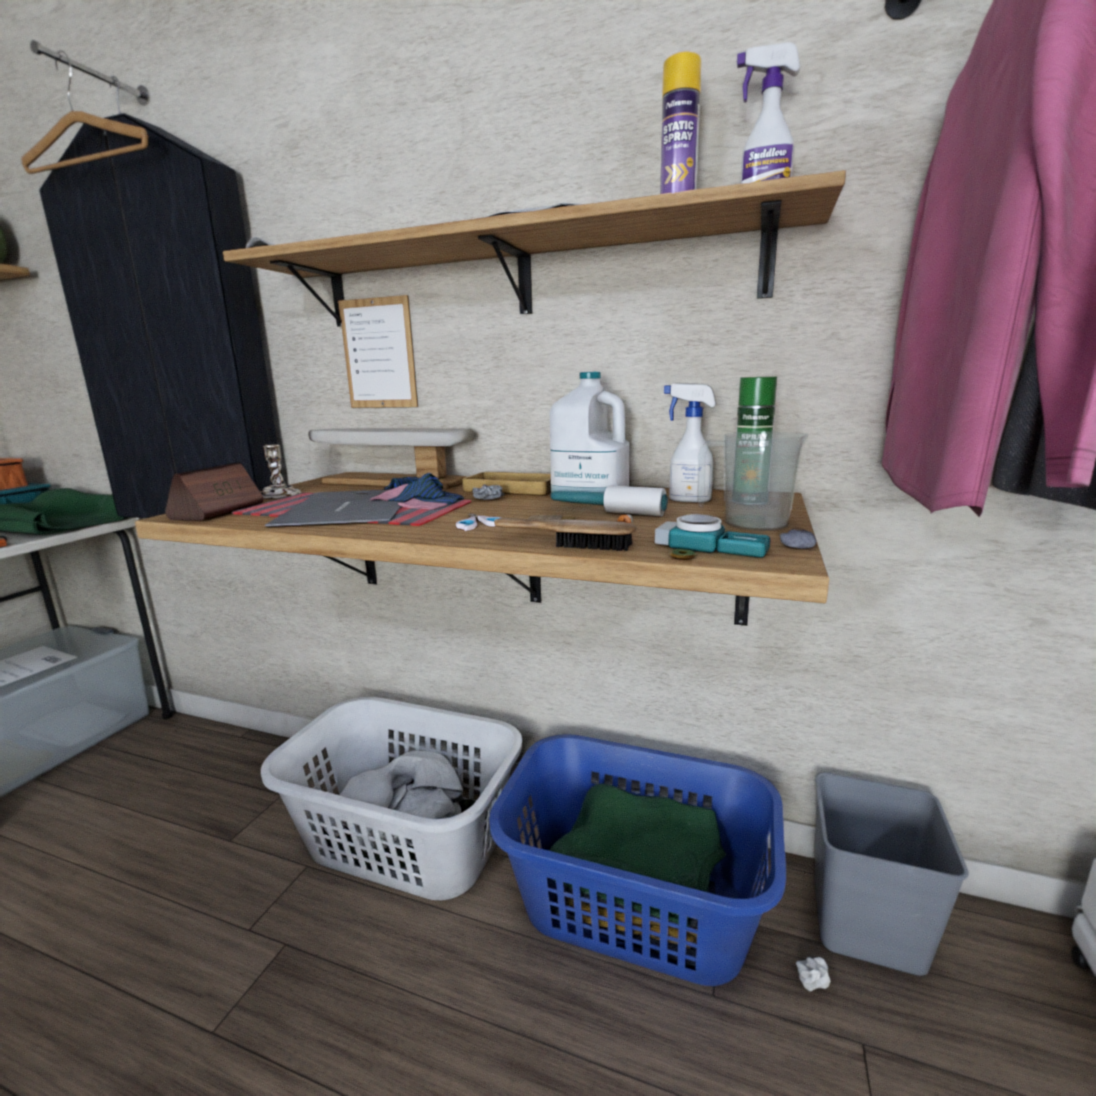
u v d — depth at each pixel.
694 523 0.798
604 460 1.113
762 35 1.006
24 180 1.668
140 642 2.075
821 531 1.194
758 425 1.039
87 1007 1.099
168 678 2.077
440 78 1.206
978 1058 0.980
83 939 1.236
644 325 1.202
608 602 1.403
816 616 1.245
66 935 1.246
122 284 1.496
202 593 1.892
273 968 1.164
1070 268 0.554
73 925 1.269
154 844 1.489
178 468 1.603
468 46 1.171
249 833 1.517
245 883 1.364
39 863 1.438
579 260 1.211
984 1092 0.934
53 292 1.750
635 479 1.298
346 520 1.016
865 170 1.009
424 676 1.666
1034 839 1.217
